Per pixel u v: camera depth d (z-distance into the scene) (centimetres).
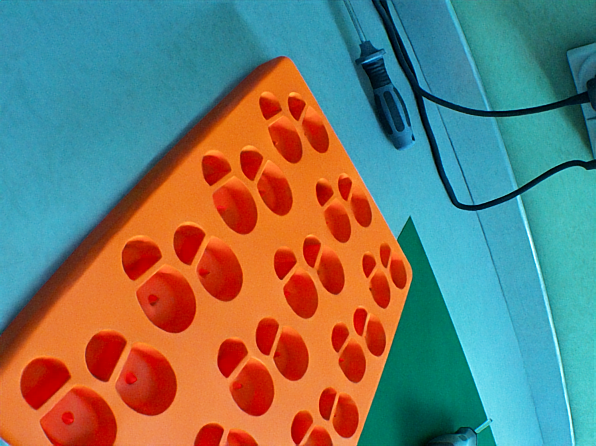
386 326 31.6
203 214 20.7
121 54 20.8
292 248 25.1
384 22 46.3
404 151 44.0
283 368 24.6
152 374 18.4
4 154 15.8
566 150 50.9
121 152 20.1
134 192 19.4
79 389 15.3
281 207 26.0
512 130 53.0
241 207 23.8
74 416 15.4
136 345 17.4
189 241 20.7
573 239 56.3
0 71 16.0
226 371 20.4
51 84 17.8
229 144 22.7
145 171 21.0
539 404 71.9
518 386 65.1
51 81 17.8
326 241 27.7
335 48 37.1
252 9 29.4
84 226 18.1
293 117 28.1
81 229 18.0
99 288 16.1
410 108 47.4
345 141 35.6
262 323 23.5
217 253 22.0
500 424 55.9
